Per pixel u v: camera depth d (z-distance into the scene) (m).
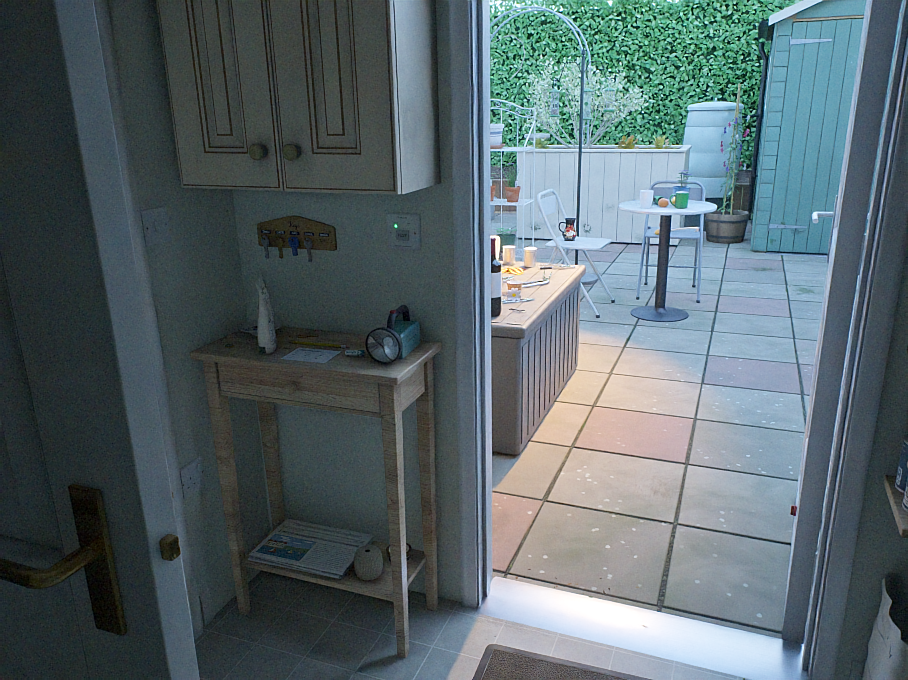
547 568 2.310
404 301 1.935
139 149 1.708
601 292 5.516
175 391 1.893
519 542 2.449
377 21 1.493
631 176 7.042
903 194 1.449
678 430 3.235
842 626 1.752
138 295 0.607
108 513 0.652
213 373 1.892
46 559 0.710
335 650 1.986
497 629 2.050
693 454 3.018
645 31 9.160
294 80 1.597
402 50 1.542
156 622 0.672
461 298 1.856
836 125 6.228
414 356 1.807
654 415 3.390
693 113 7.632
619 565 2.319
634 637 1.996
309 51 1.570
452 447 2.015
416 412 1.941
